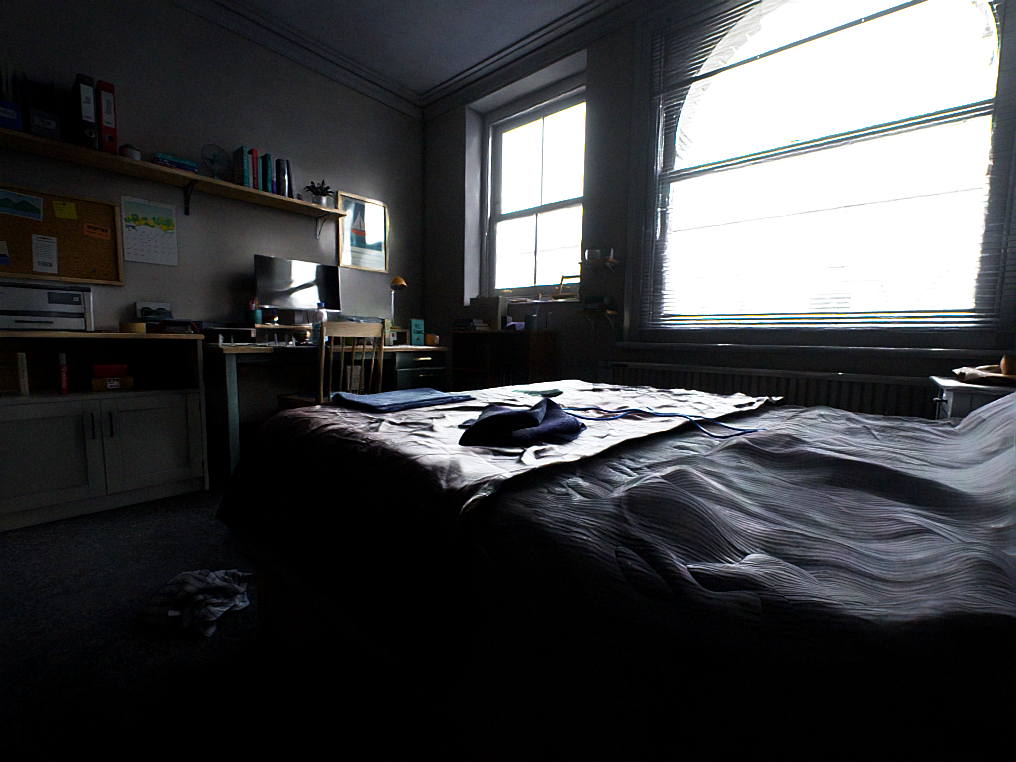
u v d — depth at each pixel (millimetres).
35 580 1395
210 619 1187
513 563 534
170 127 2366
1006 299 1584
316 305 2897
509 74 2987
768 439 896
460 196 3389
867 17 1764
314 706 945
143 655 1082
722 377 2137
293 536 903
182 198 2432
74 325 1861
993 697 267
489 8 2471
